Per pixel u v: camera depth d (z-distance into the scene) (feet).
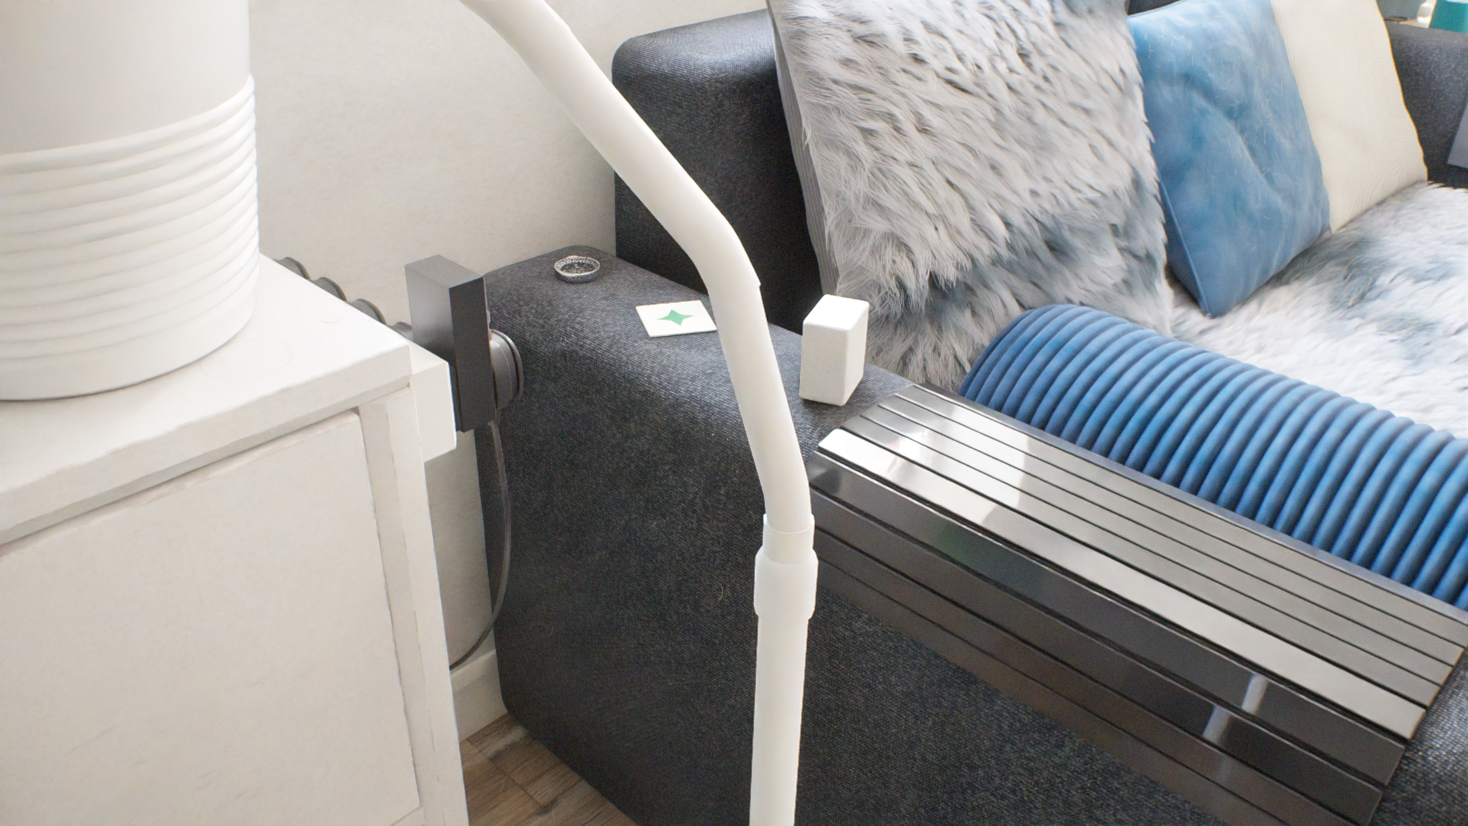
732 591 3.268
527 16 1.013
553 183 4.186
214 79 2.049
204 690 2.309
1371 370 4.825
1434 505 2.785
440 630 2.712
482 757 4.758
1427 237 6.022
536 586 4.054
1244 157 5.235
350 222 3.656
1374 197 6.325
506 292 3.694
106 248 1.990
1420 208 6.481
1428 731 2.155
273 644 2.389
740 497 3.109
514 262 4.187
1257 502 2.942
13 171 1.855
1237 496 2.969
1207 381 3.197
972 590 2.635
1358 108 6.256
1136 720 2.427
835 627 3.014
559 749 4.372
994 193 3.792
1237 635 2.343
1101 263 4.106
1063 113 3.944
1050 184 3.935
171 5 1.903
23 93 1.800
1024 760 2.719
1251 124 5.298
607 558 3.659
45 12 1.759
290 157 3.437
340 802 2.686
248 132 2.212
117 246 2.001
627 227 4.050
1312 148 5.719
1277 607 2.403
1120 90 4.317
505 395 2.661
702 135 3.655
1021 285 3.835
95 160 1.912
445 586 4.516
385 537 2.522
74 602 2.049
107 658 2.133
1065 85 3.946
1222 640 2.341
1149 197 4.515
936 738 2.898
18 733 2.061
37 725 2.081
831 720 3.161
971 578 2.634
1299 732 2.216
